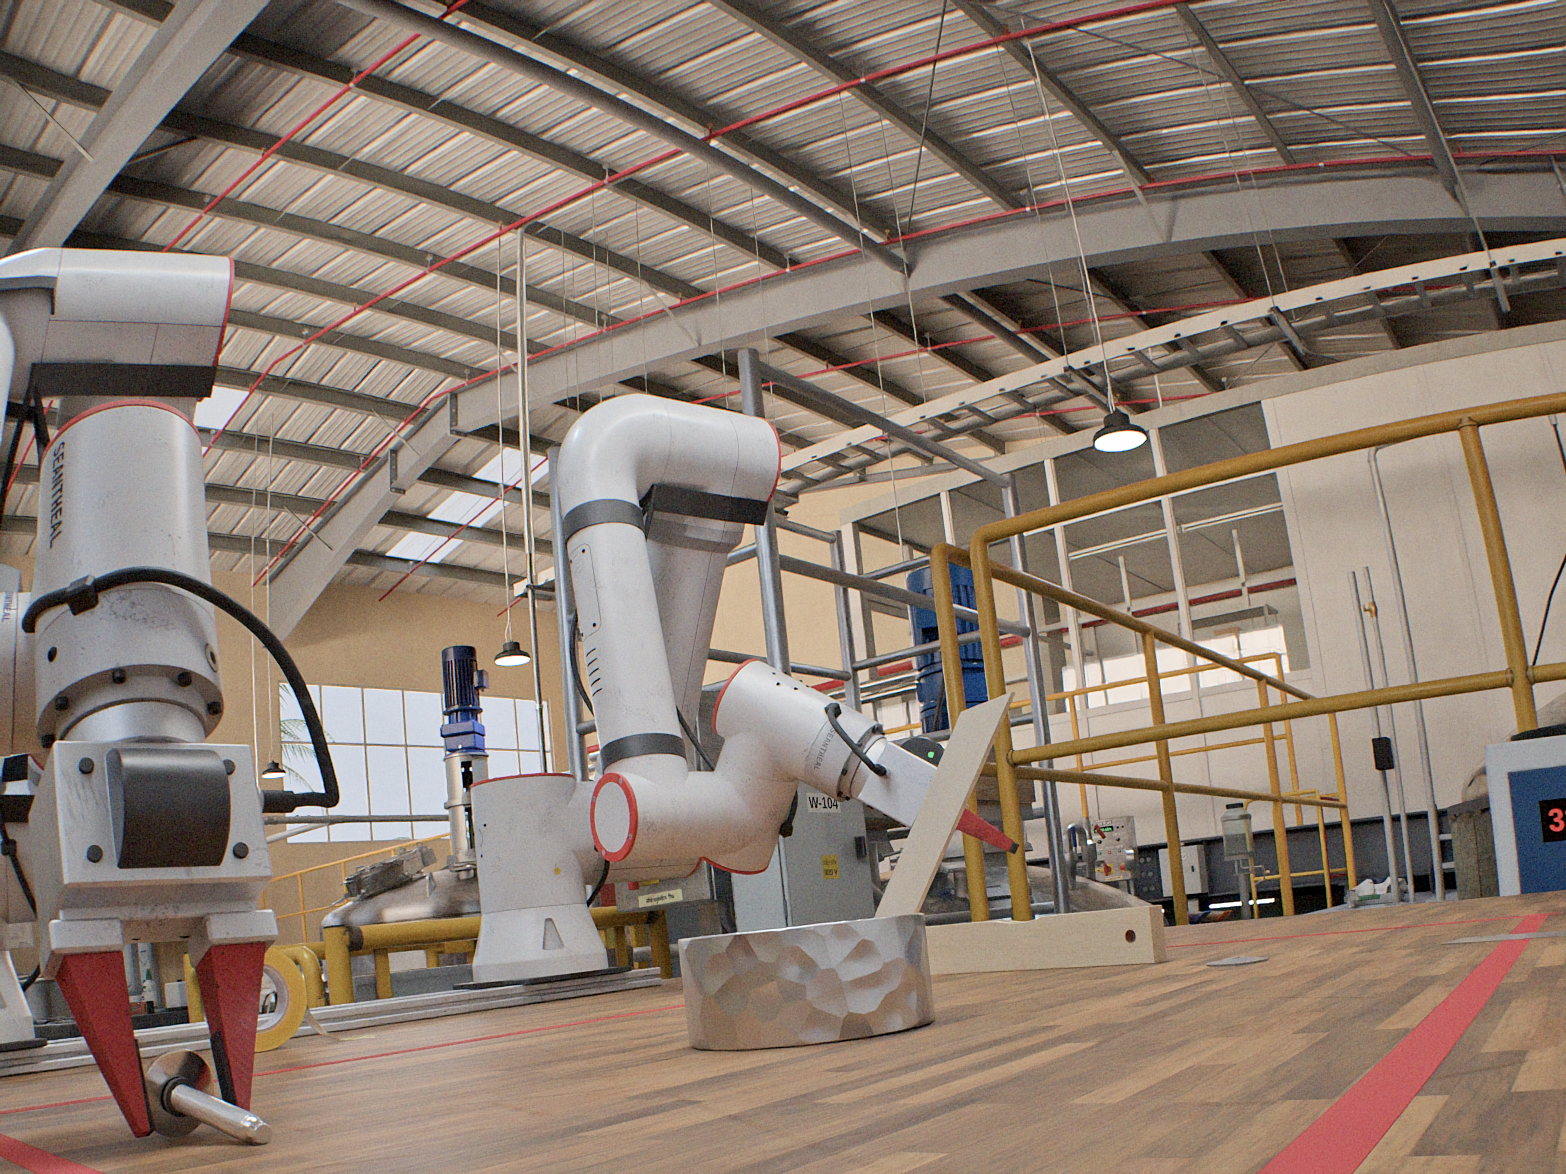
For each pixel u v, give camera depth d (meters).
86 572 0.366
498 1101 0.407
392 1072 0.556
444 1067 0.559
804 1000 0.496
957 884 4.773
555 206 7.608
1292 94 5.908
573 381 11.102
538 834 1.211
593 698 1.059
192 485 0.414
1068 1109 0.279
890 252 8.356
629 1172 0.259
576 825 1.240
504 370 11.266
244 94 5.738
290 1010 0.826
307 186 7.300
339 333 10.557
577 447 1.071
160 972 3.802
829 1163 0.248
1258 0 4.927
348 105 6.249
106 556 0.370
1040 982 0.721
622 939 2.507
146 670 0.370
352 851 16.385
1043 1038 0.429
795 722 1.033
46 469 0.387
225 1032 0.374
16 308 0.565
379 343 10.975
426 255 8.881
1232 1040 0.361
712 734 2.219
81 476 0.377
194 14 4.489
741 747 1.062
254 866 0.385
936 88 6.474
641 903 2.286
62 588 0.363
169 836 0.352
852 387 12.955
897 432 2.909
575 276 9.712
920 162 7.567
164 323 0.645
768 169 7.416
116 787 0.344
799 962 0.496
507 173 7.588
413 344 11.205
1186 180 6.857
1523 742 1.384
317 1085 0.521
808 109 6.825
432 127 6.715
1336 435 2.119
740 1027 0.504
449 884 7.493
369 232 8.336
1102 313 10.262
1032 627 3.392
